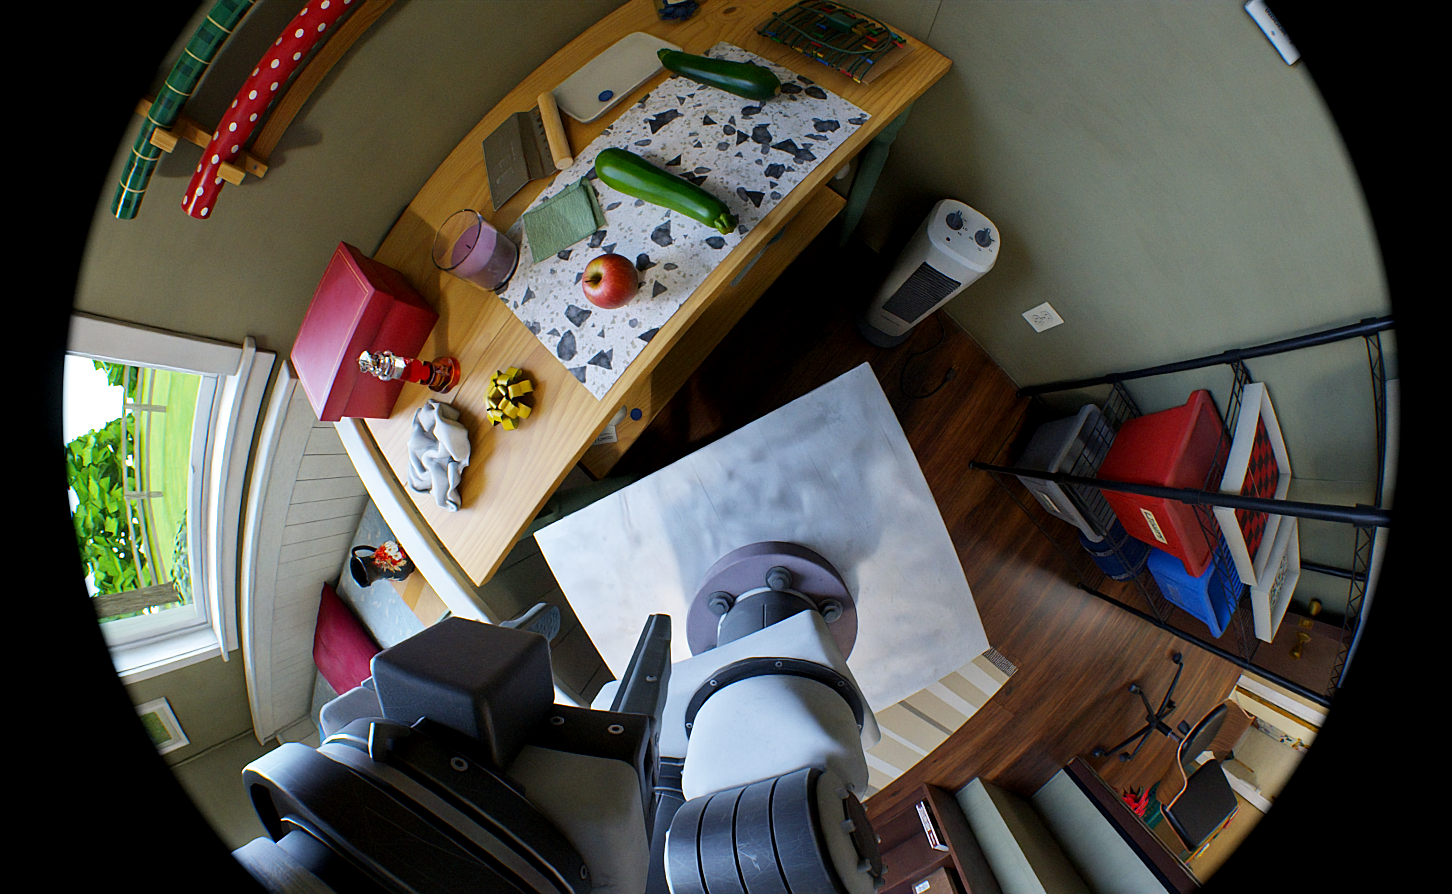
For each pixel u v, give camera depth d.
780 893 0.070
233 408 0.312
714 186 0.436
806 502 0.395
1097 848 0.423
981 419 1.120
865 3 0.427
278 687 0.535
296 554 0.546
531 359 0.442
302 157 0.256
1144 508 0.497
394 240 0.481
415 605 0.682
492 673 0.058
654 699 0.103
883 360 1.156
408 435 0.455
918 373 1.145
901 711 1.071
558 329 0.440
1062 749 0.972
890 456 0.391
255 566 0.403
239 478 0.371
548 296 0.444
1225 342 0.330
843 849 0.083
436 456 0.411
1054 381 0.925
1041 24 0.258
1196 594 0.420
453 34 0.317
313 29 0.115
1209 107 0.136
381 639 0.692
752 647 0.225
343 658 0.583
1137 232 0.397
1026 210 0.589
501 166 0.450
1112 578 0.833
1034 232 0.615
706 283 0.430
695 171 0.439
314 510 0.568
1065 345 0.782
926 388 1.141
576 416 0.434
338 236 0.399
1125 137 0.296
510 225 0.458
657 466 1.192
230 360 0.287
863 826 0.103
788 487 0.398
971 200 0.691
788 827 0.094
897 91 0.427
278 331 0.373
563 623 0.568
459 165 0.478
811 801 0.105
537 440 0.436
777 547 0.371
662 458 1.192
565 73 0.473
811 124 0.432
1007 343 0.998
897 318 0.972
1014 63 0.351
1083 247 0.532
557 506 0.654
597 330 0.436
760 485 0.400
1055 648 1.033
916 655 0.374
